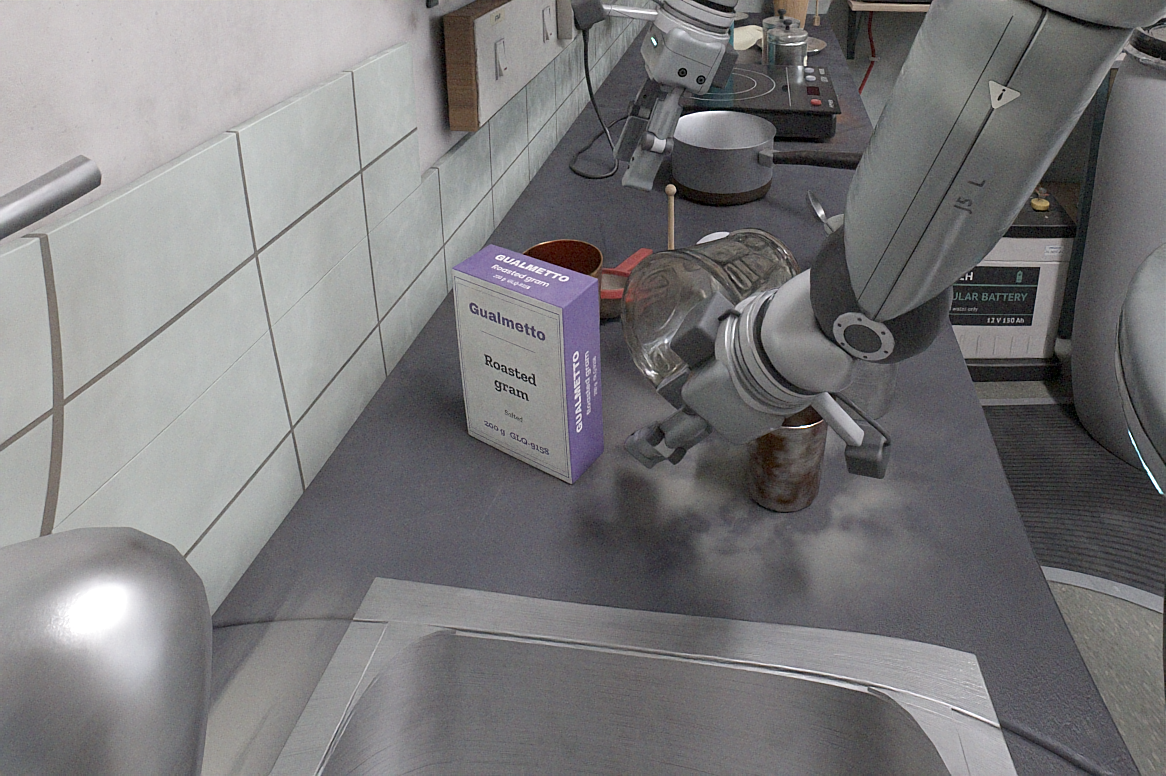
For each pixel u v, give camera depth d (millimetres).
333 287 598
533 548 499
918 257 322
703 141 1172
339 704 412
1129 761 409
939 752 392
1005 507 526
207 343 442
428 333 758
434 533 507
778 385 405
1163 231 1431
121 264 377
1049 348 1866
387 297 690
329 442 576
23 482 348
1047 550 1358
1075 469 1549
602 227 986
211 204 454
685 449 473
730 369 421
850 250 348
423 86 791
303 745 404
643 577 477
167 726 167
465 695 441
